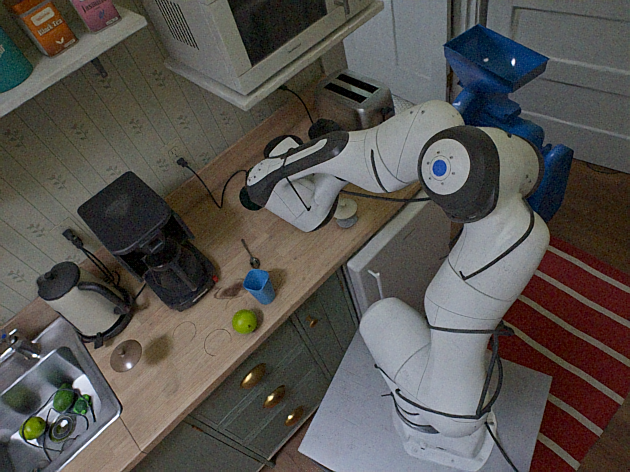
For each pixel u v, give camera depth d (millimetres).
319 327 1454
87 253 1361
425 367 644
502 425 931
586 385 1734
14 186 1117
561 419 1683
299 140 1242
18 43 973
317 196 850
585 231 2138
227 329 1200
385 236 1349
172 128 1352
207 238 1414
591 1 1789
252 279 1194
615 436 1615
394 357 686
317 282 1236
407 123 632
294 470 1785
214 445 1357
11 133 1052
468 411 615
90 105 1149
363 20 1134
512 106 1918
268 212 1424
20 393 1269
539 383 964
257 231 1386
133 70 1182
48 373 1303
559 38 1989
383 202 1347
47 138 1116
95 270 1366
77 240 1295
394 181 686
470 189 516
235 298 1255
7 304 1260
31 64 911
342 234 1308
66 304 1126
